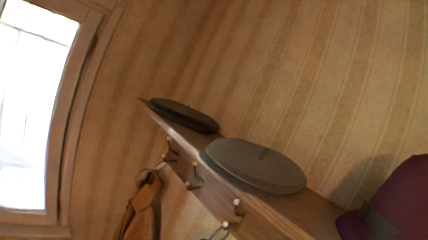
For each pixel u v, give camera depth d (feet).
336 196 1.094
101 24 1.869
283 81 1.644
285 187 0.809
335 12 1.331
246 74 1.994
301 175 0.990
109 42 2.033
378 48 1.027
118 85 2.345
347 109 1.175
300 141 1.412
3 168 1.491
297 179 0.905
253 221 1.461
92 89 2.116
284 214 0.669
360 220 0.609
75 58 1.781
